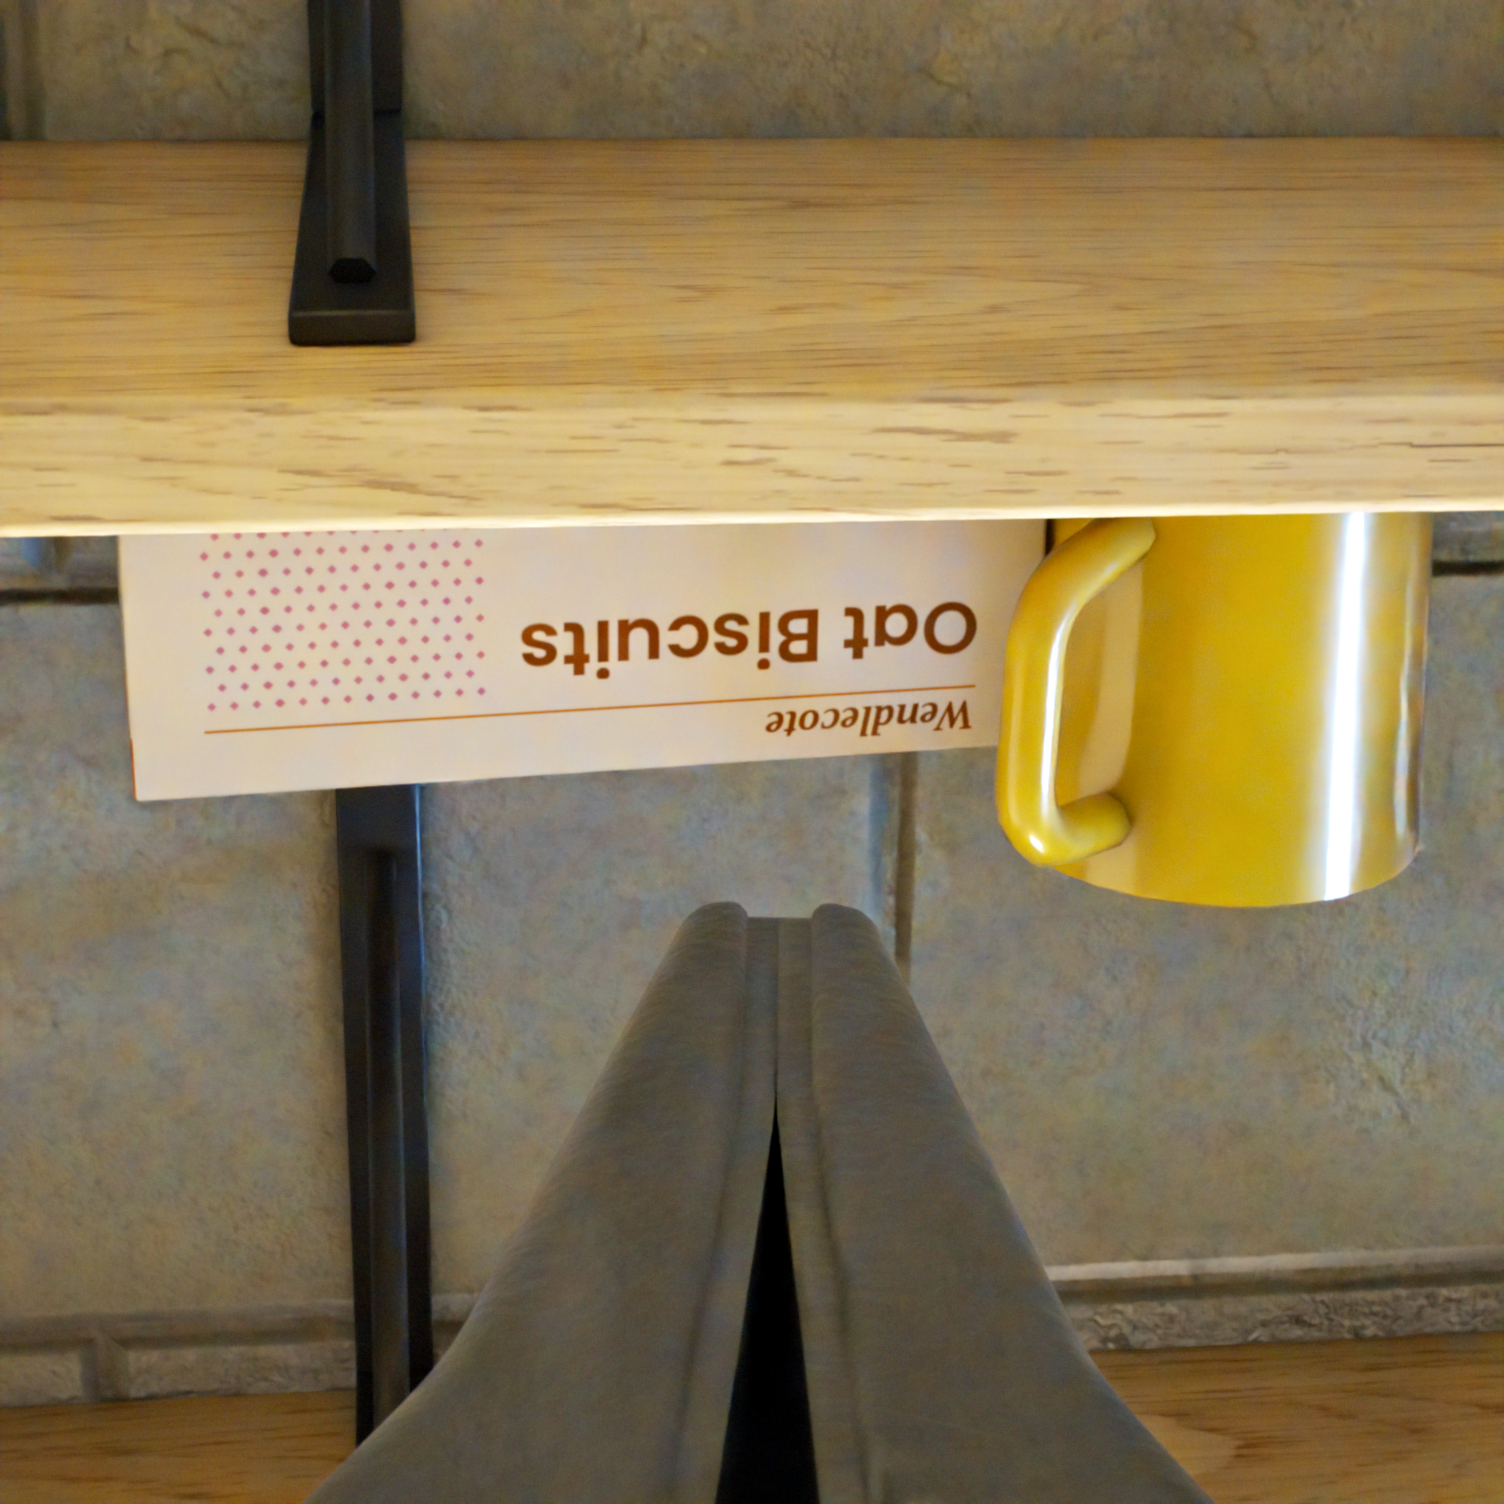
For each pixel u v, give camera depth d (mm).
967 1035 772
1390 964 780
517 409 454
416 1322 776
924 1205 77
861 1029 87
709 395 458
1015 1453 67
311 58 663
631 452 459
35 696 712
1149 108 695
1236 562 544
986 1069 777
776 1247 84
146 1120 753
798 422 460
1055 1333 72
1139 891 568
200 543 530
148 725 540
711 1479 67
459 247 557
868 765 743
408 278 501
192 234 565
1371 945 777
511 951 749
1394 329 504
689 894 749
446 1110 762
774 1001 90
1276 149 678
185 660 537
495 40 672
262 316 499
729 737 566
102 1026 743
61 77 663
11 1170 754
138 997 742
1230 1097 788
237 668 540
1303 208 609
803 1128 82
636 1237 76
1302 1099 791
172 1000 743
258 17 664
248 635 538
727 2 675
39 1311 768
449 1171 768
